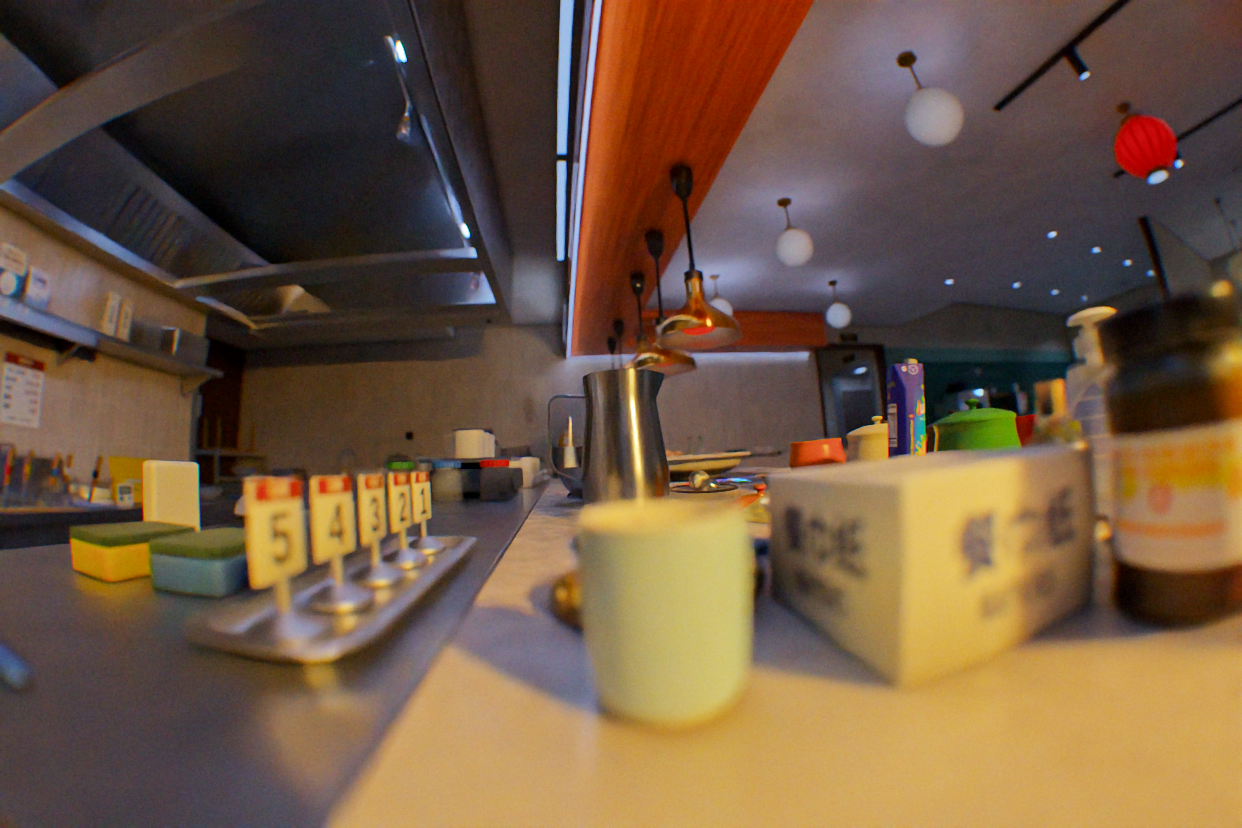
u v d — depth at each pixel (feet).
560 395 2.016
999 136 5.642
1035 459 0.402
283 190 6.326
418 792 0.253
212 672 0.362
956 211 8.365
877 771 0.246
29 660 0.182
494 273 7.432
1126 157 3.927
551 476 15.269
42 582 0.387
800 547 0.612
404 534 1.053
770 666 0.470
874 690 0.369
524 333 15.952
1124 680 0.209
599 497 1.847
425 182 6.982
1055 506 0.394
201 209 6.181
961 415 1.465
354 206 7.304
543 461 14.349
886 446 1.990
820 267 11.893
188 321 6.783
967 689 0.318
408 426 14.846
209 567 0.626
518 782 0.281
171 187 5.277
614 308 10.992
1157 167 3.496
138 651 0.338
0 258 2.064
